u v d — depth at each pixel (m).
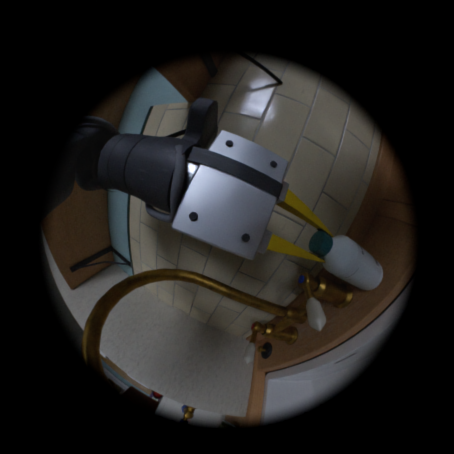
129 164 0.066
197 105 0.058
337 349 0.122
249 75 0.098
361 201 0.142
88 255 0.270
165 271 0.186
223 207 0.080
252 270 0.251
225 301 0.308
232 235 0.083
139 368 0.162
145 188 0.076
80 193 0.182
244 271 0.256
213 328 0.382
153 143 0.065
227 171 0.078
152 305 0.363
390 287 0.072
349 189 0.144
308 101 0.101
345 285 0.163
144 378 0.144
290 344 0.216
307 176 0.161
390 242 0.093
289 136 0.142
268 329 0.231
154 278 0.169
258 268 0.246
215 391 0.177
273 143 0.154
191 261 0.280
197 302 0.340
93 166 0.065
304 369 0.153
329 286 0.151
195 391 0.164
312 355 0.153
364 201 0.137
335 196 0.158
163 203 0.086
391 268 0.081
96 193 0.239
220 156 0.076
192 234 0.079
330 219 0.175
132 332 0.243
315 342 0.160
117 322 0.240
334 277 0.203
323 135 0.123
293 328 0.242
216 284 0.207
